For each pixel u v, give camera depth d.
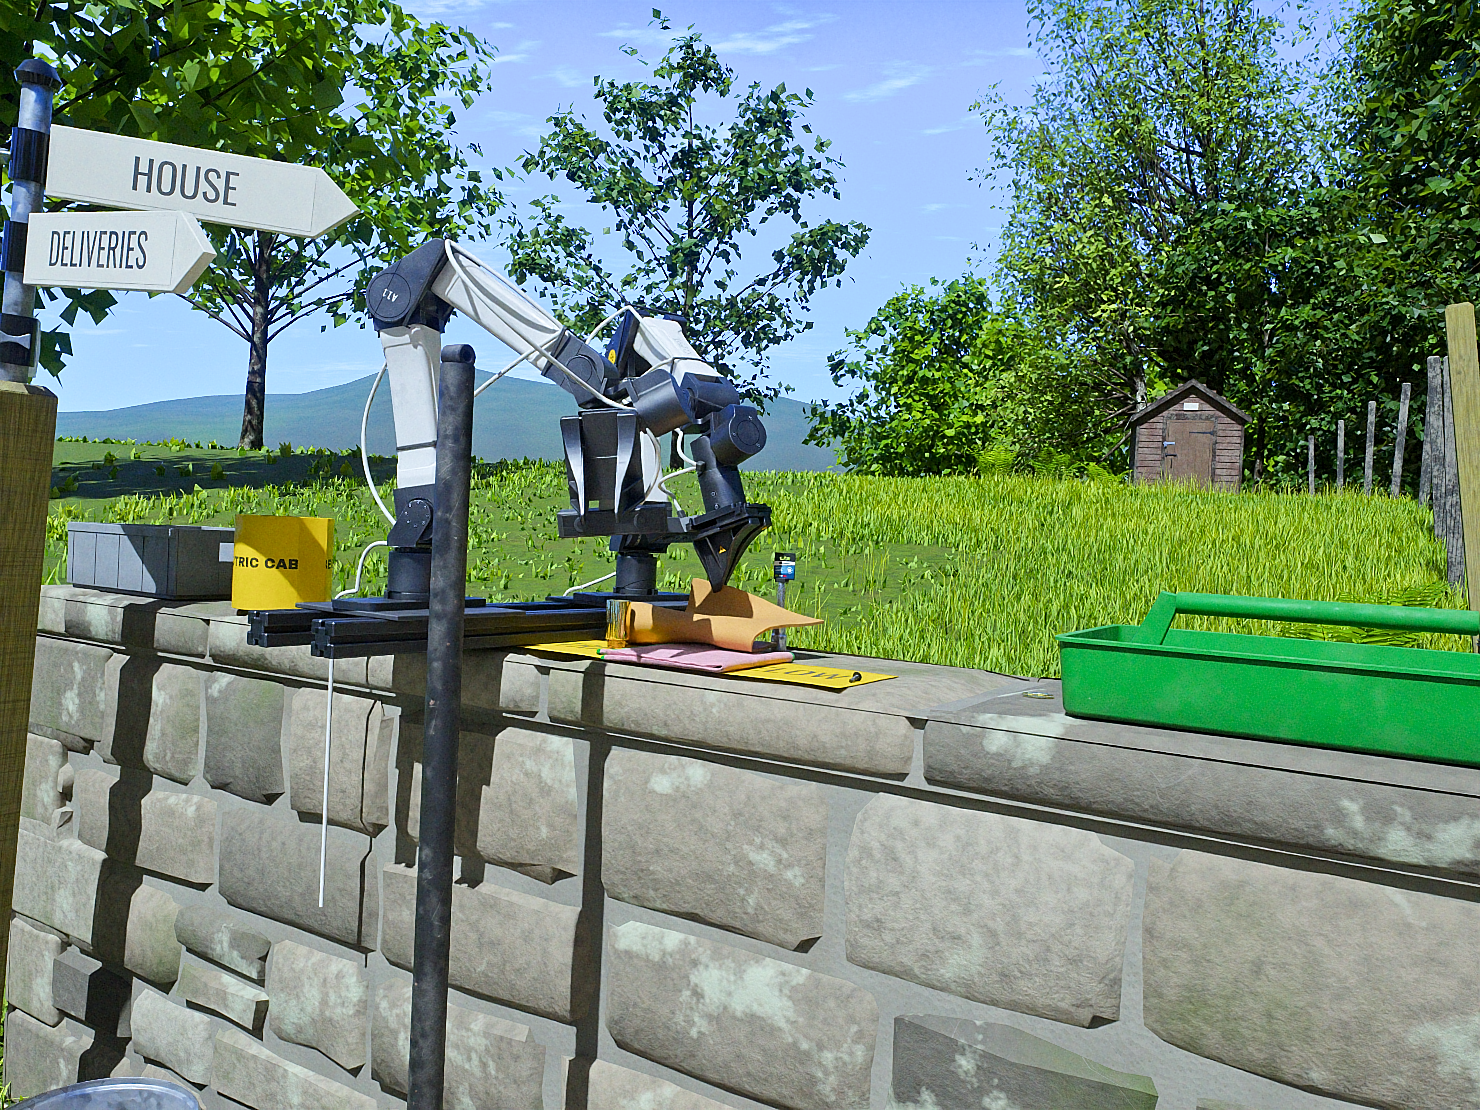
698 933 1.217
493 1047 1.354
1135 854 0.971
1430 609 0.977
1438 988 0.840
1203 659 0.960
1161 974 0.950
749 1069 1.162
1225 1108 0.922
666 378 1.270
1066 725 0.993
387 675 1.461
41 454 1.585
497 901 1.357
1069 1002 0.986
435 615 1.041
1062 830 1.001
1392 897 0.862
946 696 1.194
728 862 1.180
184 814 1.715
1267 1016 0.902
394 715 1.483
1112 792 0.964
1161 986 0.951
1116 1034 0.978
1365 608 1.000
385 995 1.459
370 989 1.503
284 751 1.607
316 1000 1.538
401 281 1.296
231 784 1.660
